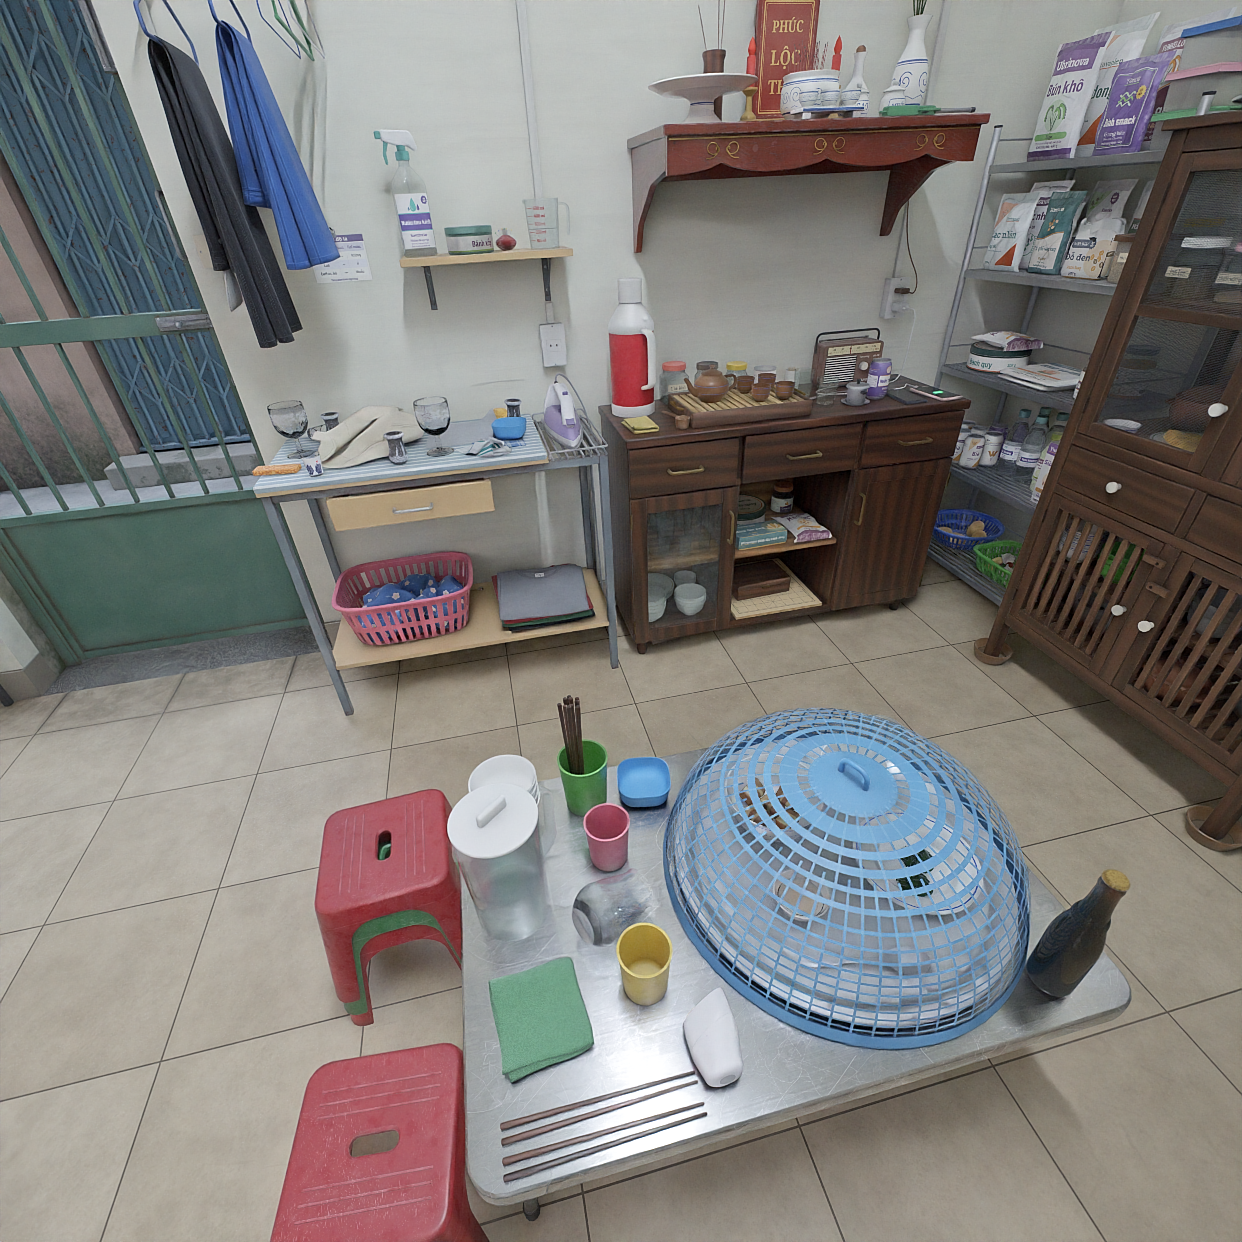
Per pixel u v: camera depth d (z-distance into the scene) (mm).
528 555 2409
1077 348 2164
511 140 1708
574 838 1106
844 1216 1022
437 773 1873
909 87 1697
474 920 987
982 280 2212
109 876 1626
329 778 1876
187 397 4149
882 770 949
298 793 1833
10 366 3785
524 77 1632
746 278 2035
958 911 936
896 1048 810
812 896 821
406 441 1819
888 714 1994
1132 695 1697
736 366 2085
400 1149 916
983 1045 812
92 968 1425
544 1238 1017
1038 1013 840
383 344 1908
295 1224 852
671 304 2028
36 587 2248
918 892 809
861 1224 1013
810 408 1915
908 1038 804
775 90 1734
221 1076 1232
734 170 1848
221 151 1427
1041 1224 1004
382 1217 855
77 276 3736
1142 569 1614
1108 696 1766
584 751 1156
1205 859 1523
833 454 1988
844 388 2175
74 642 2388
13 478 4111
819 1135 1112
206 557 2336
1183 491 1486
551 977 882
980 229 2114
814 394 2128
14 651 2186
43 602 2282
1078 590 1819
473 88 1632
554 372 2063
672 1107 771
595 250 1896
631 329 1851
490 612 2225
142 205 3627
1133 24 1719
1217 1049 1192
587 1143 746
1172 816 1629
